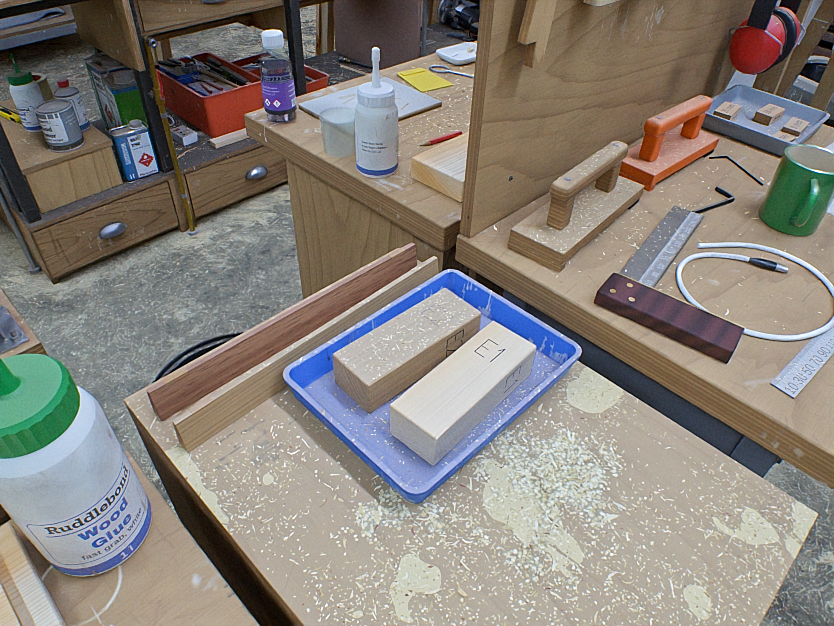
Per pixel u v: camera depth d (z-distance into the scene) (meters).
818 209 0.749
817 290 0.695
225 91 2.181
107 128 2.276
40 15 3.426
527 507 0.530
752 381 0.583
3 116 2.014
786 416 0.551
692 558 0.497
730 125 0.983
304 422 0.593
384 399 0.603
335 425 0.548
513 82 0.650
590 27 0.705
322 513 0.520
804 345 0.623
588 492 0.541
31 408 0.366
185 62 2.449
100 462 0.415
